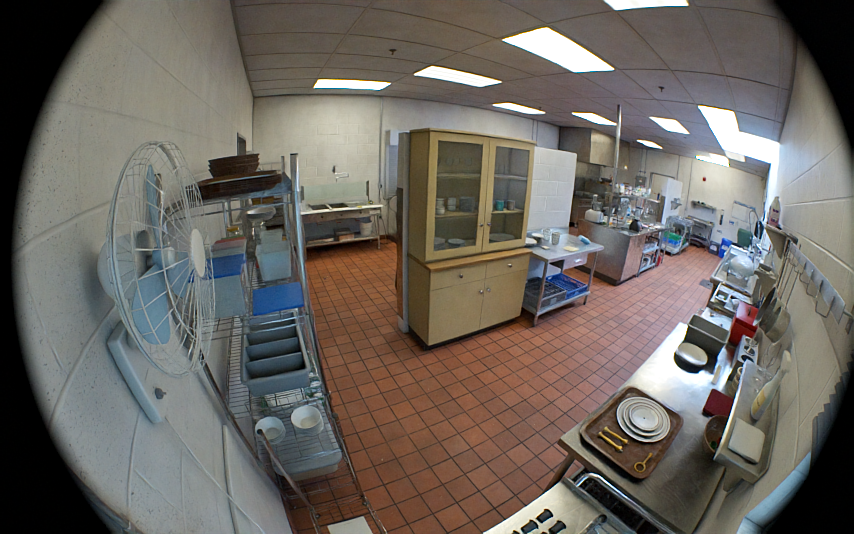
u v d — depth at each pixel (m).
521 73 3.234
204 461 0.529
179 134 0.771
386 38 2.257
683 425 0.837
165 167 0.666
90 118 0.201
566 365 2.620
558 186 3.617
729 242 6.171
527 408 2.126
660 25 1.135
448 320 2.760
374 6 1.575
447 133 2.227
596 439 0.879
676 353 1.322
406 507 1.315
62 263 0.169
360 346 2.835
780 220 1.545
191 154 0.960
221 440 0.744
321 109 4.735
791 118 0.917
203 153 1.173
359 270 4.647
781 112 1.163
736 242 6.296
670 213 6.570
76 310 0.198
